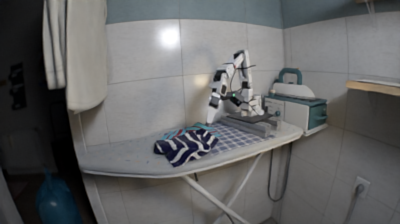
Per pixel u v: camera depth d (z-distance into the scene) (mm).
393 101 350
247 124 667
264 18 898
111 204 789
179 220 935
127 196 811
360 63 495
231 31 845
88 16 440
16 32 1478
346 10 504
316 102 647
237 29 854
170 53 769
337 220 616
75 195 1572
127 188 805
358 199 507
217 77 574
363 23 435
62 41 278
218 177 965
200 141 556
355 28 483
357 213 498
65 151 1771
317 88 770
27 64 1646
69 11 262
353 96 555
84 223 1204
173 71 788
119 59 702
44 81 1789
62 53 285
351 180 564
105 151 581
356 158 544
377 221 374
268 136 605
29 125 1777
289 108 739
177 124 835
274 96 860
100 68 535
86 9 398
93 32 472
